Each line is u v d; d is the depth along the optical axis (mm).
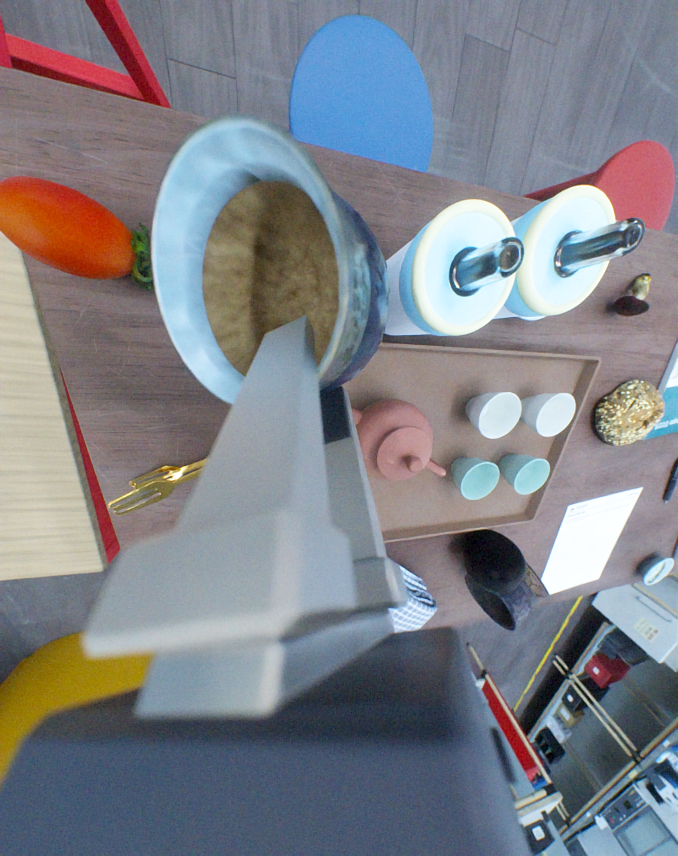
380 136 437
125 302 211
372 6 679
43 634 1149
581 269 164
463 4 719
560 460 413
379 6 682
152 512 284
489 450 363
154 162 186
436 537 412
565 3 769
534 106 847
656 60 881
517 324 304
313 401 57
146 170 186
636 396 365
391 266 179
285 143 54
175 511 290
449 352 289
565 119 882
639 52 860
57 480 387
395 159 453
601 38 822
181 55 635
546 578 543
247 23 641
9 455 360
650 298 336
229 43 646
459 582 474
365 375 279
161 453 262
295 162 57
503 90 812
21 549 412
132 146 180
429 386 302
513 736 2050
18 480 374
